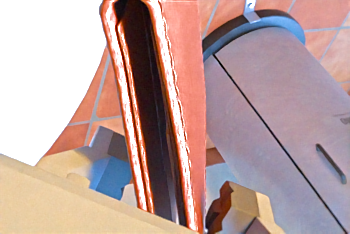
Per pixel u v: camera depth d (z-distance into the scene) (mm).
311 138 1439
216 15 1625
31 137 497
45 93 463
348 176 1363
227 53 1654
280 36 1683
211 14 1613
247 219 159
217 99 1643
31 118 478
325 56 2090
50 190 112
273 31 1691
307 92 1525
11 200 104
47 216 105
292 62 1601
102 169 152
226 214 159
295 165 1522
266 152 1494
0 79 428
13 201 104
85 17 422
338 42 2059
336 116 1475
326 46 2041
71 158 140
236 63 1626
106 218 112
